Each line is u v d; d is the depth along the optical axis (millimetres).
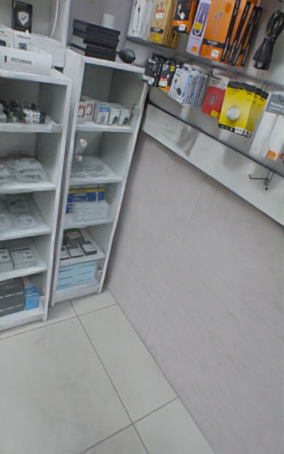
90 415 1242
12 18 1081
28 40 865
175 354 1375
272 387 966
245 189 933
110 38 1057
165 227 1330
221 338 1127
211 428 1229
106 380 1383
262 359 986
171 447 1212
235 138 942
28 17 1093
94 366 1427
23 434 1129
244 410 1073
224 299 1094
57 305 1675
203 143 1053
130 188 1528
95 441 1167
